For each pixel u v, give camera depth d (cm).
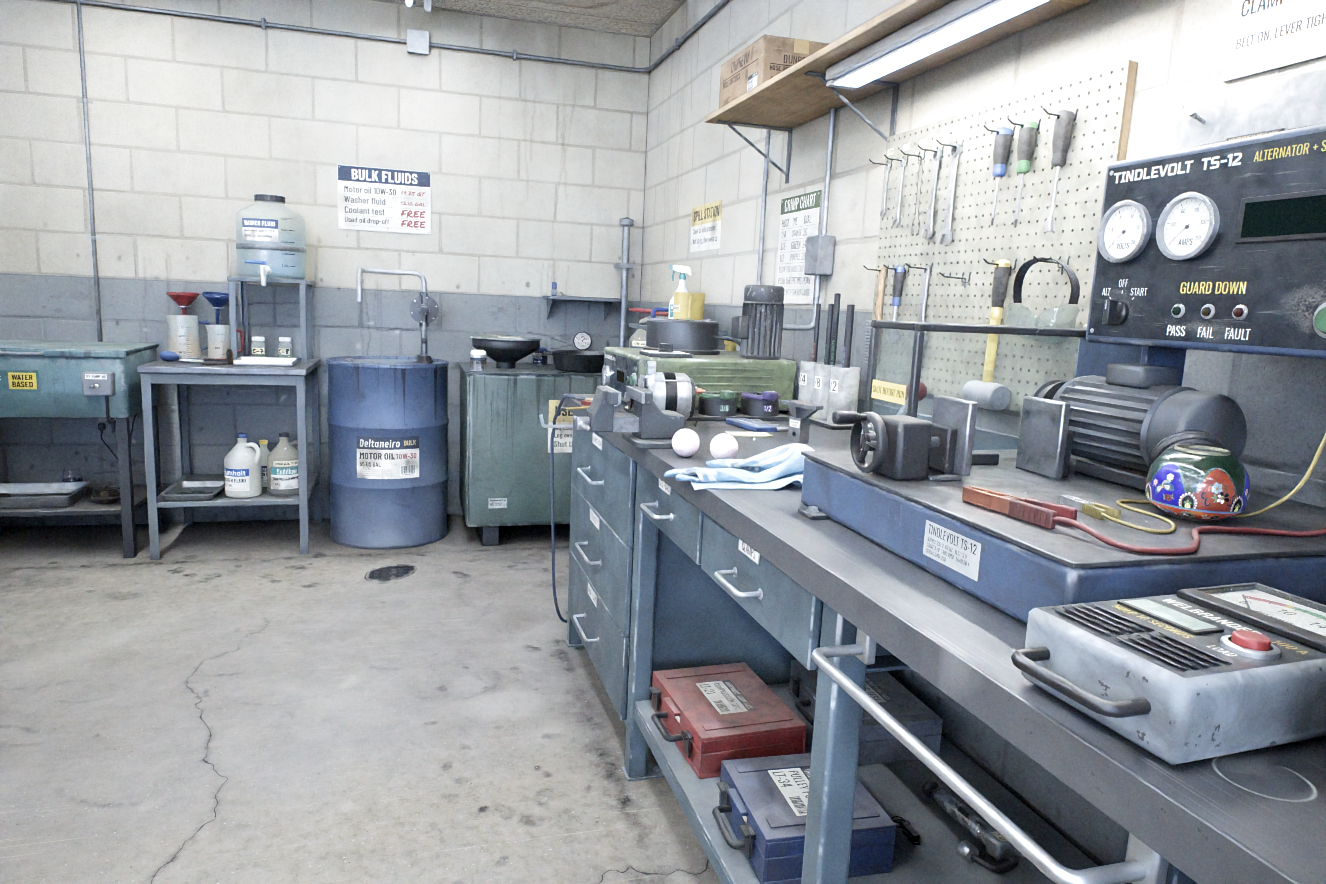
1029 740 72.6
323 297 435.9
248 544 403.6
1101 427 126.0
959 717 203.2
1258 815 57.6
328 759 223.0
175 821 194.6
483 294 458.1
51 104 390.3
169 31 398.3
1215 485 100.2
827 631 114.7
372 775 216.5
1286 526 103.1
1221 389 137.3
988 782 185.4
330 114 422.8
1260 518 106.9
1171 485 102.9
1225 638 68.6
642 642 214.0
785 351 296.5
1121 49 156.2
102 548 388.0
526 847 190.9
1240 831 55.7
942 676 84.4
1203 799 59.2
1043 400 129.1
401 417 397.7
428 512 414.8
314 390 439.0
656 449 189.6
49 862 179.2
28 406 355.0
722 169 355.6
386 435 396.5
